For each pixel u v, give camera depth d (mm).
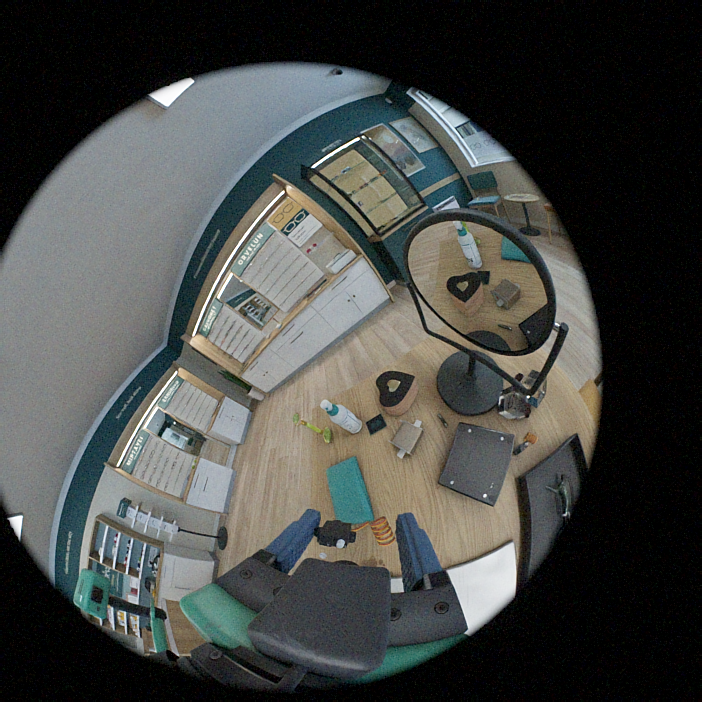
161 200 376
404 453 195
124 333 1166
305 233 1243
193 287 1805
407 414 242
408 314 1147
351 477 249
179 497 1448
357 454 287
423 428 198
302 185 794
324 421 433
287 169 623
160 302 1622
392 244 963
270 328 2289
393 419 264
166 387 2251
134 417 1452
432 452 161
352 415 301
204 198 724
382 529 50
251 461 2020
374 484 214
